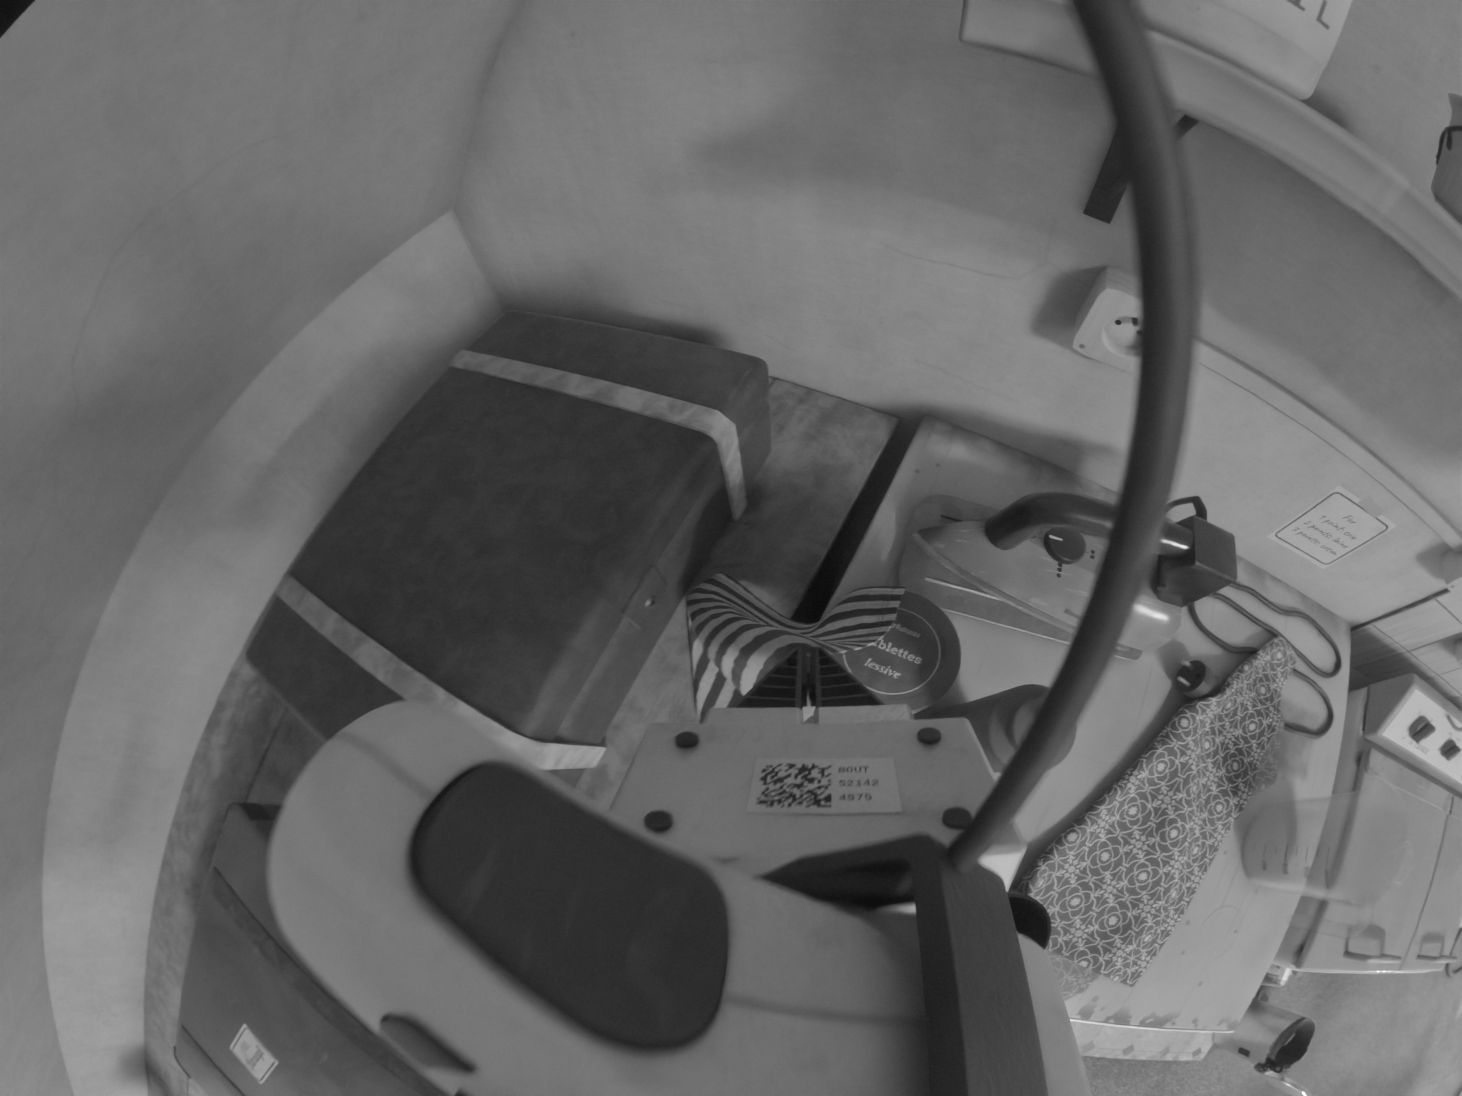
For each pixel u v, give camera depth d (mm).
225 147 125
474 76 264
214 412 341
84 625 243
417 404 411
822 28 196
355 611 329
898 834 93
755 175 341
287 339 390
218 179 143
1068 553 373
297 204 239
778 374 587
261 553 477
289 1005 192
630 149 347
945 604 438
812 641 241
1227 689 368
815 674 186
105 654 282
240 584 458
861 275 404
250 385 378
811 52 217
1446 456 183
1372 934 217
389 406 580
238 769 412
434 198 425
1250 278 218
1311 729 363
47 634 182
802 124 280
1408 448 212
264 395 401
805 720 284
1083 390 400
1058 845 346
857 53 208
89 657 261
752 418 446
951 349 438
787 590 482
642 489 357
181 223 142
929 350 452
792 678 184
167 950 278
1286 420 289
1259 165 146
